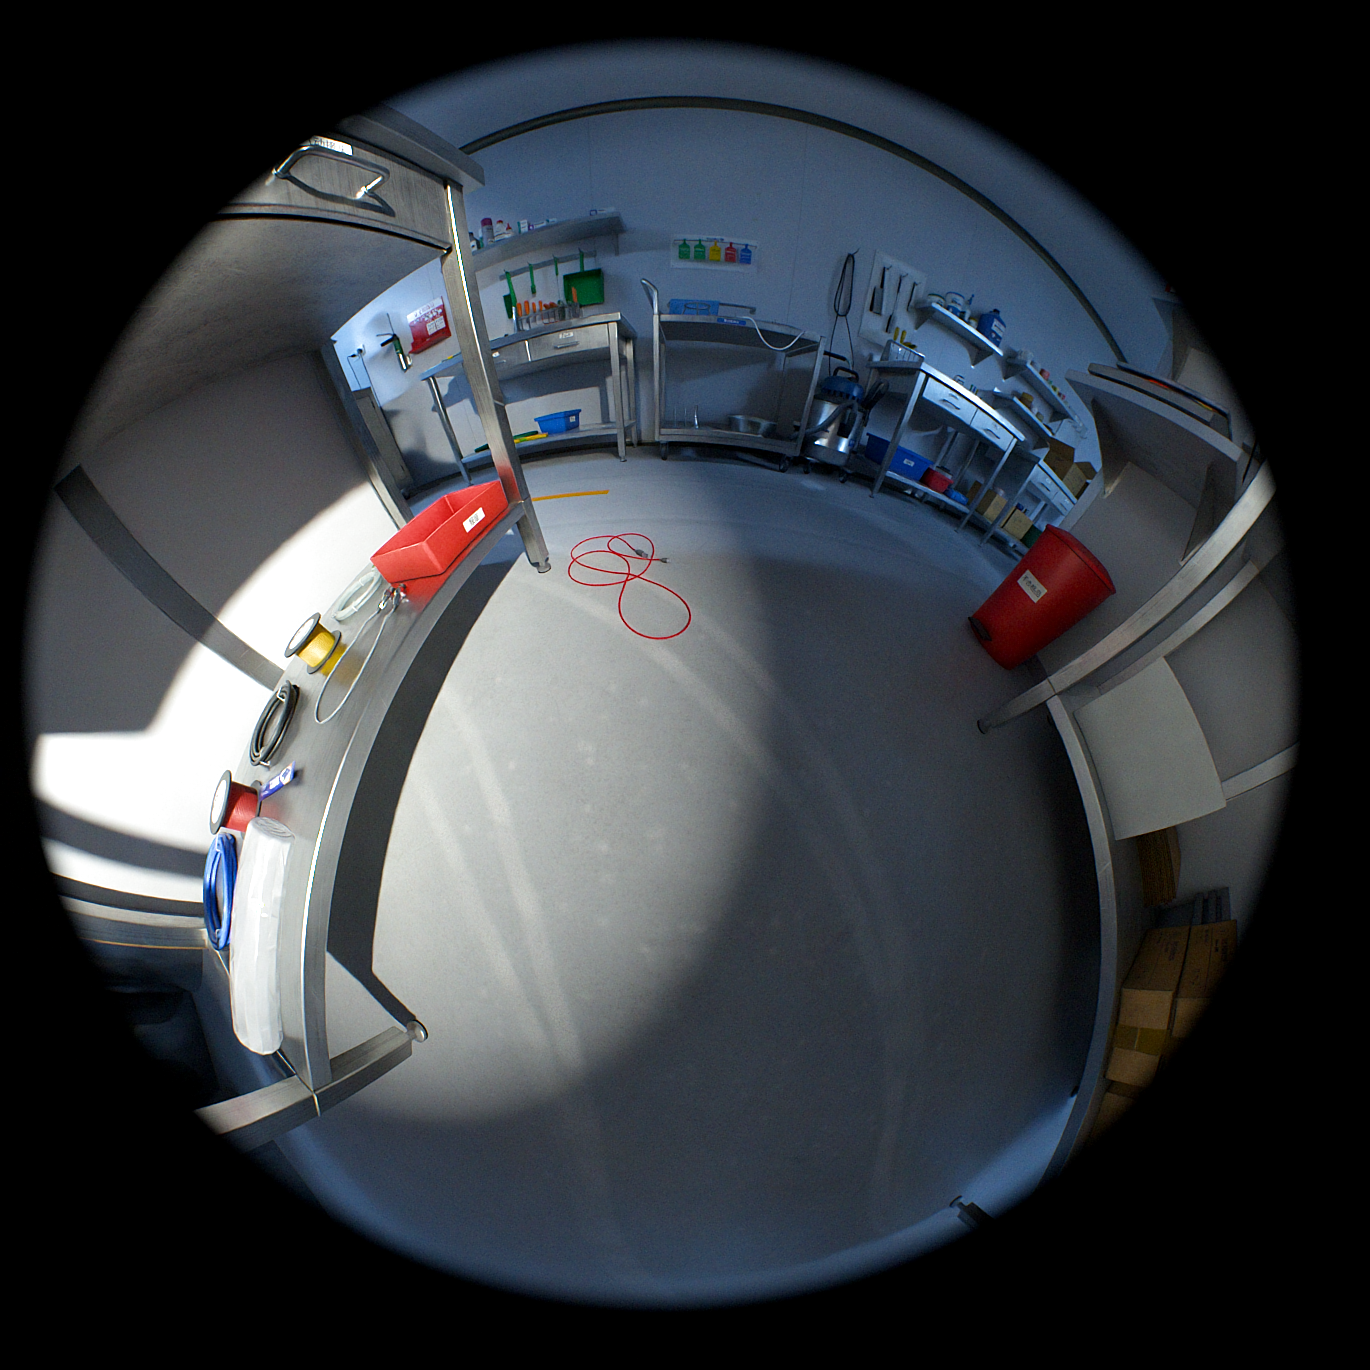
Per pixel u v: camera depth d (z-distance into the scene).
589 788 0.341
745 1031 0.150
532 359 0.691
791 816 0.314
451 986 0.157
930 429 0.927
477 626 0.513
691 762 0.362
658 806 0.329
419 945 0.182
